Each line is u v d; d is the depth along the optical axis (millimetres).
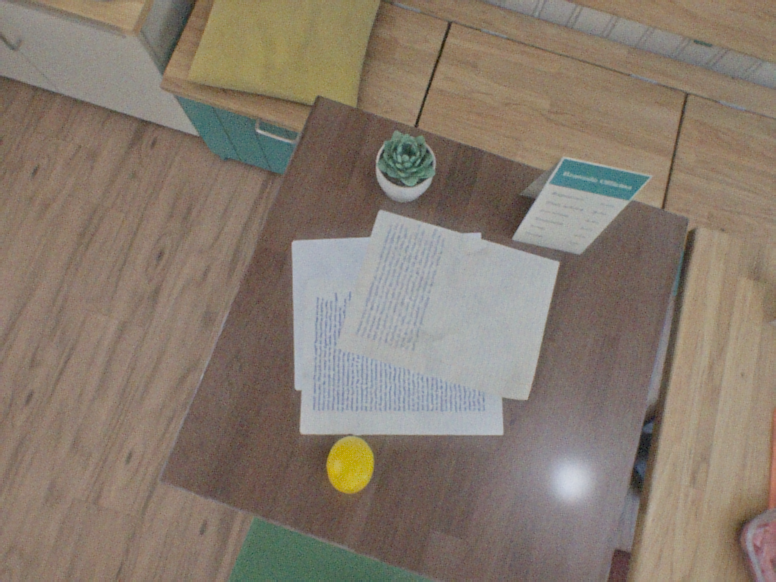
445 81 1166
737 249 798
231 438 710
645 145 1155
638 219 801
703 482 725
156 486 1388
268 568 943
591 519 709
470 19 1202
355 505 699
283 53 1065
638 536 719
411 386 734
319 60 1067
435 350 744
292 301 752
